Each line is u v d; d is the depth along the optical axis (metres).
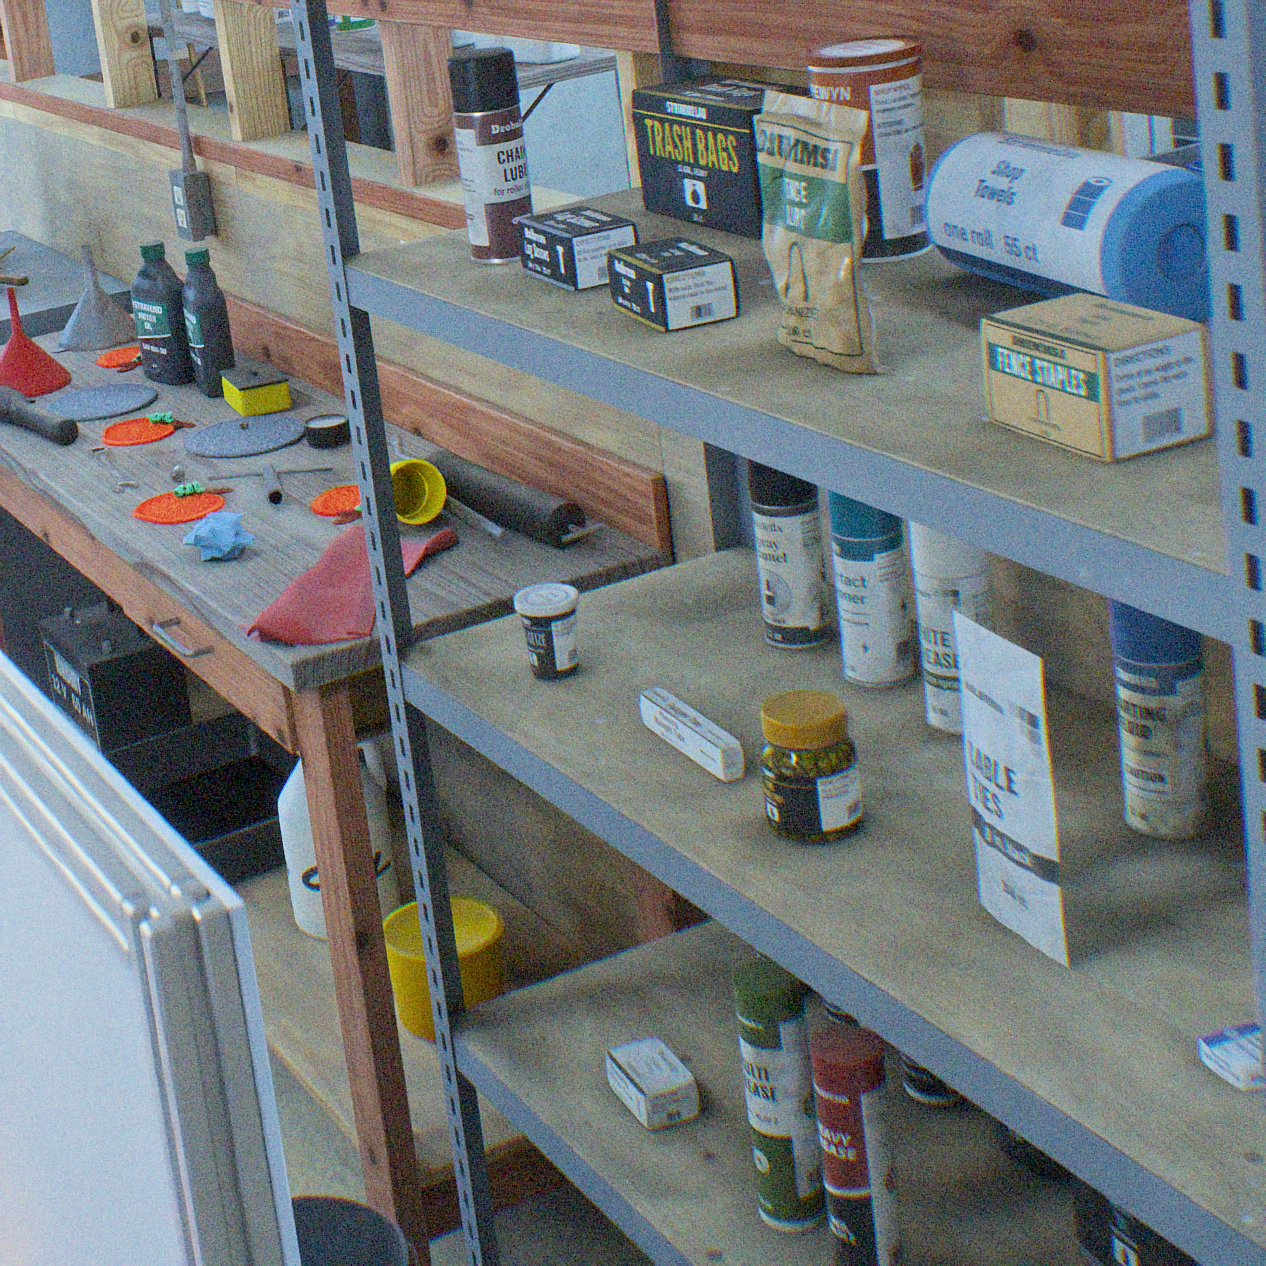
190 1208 0.832
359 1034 2.764
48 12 7.500
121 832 0.888
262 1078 0.831
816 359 1.787
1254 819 1.318
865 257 2.057
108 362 3.979
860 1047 1.974
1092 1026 1.631
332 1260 2.728
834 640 2.325
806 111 1.778
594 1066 2.416
